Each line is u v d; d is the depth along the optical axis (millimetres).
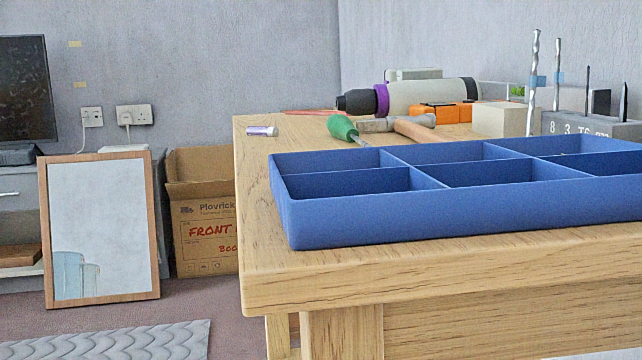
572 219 334
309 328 339
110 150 2341
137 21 2550
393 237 320
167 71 2608
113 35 2546
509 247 310
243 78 2663
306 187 393
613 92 785
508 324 373
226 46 2625
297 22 2652
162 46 2585
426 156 489
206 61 2625
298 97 2716
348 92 944
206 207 2368
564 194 330
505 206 326
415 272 304
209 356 1757
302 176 392
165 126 2651
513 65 1056
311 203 309
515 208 327
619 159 424
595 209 335
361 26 2230
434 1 1432
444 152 491
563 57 896
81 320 2051
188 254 2393
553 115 653
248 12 2612
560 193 330
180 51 2600
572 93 771
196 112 2660
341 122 733
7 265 2327
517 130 677
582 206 333
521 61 1026
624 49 757
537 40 620
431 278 306
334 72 2719
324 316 339
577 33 856
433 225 322
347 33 2501
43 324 2032
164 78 2611
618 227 333
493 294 367
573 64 872
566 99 786
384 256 302
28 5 2474
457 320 367
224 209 2380
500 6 1089
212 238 2396
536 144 502
